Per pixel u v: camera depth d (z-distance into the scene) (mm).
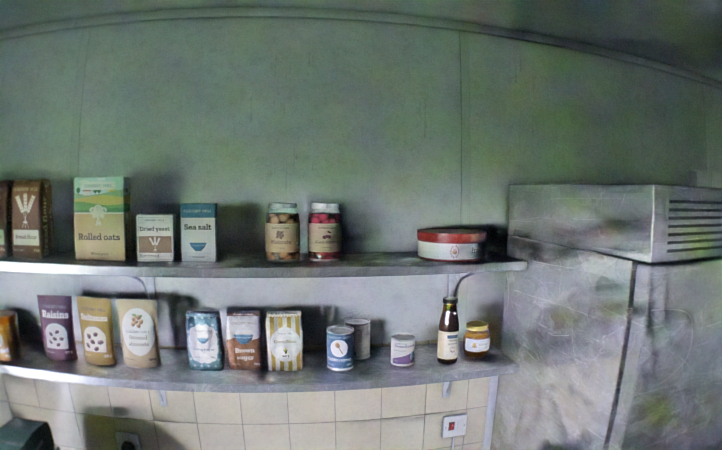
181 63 1287
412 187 1445
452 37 1446
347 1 1291
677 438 892
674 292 848
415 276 1462
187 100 1298
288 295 1388
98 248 1097
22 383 1211
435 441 1508
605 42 1488
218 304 1348
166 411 1324
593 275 1022
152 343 1158
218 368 1180
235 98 1327
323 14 1351
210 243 1163
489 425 1550
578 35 1457
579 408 1029
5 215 1025
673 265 845
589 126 1564
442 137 1456
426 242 1265
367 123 1408
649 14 1158
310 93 1369
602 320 977
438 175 1459
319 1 1287
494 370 1240
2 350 993
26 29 1150
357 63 1392
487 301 1516
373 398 1455
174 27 1274
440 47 1440
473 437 1537
